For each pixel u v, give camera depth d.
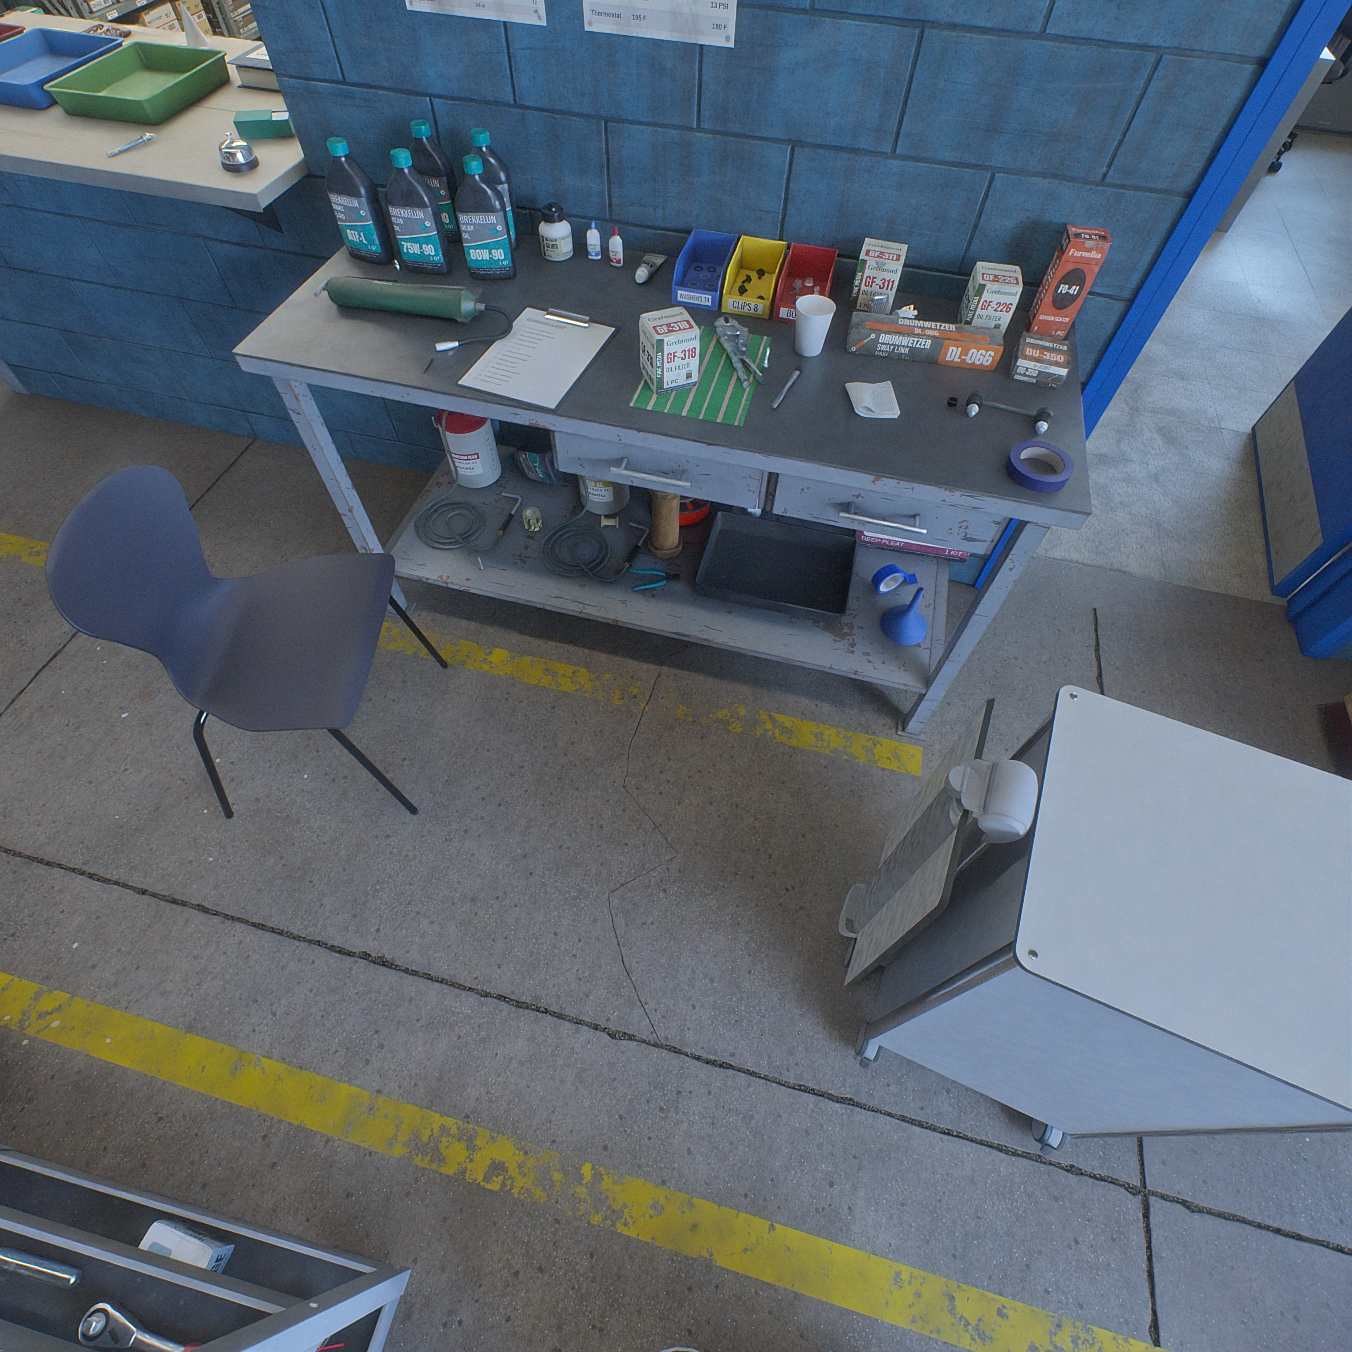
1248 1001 0.813
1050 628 2.223
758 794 1.890
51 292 2.315
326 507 2.450
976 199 1.463
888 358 1.494
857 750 1.970
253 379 2.399
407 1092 1.496
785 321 1.561
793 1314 1.314
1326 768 1.970
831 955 1.667
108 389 2.628
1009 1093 1.353
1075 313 1.495
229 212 1.920
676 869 1.773
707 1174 1.429
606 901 1.726
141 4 4.066
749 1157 1.446
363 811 1.840
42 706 1.992
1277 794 0.959
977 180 1.437
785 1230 1.382
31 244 2.179
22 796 1.843
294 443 2.605
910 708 2.049
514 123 1.568
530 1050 1.545
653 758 1.943
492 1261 1.347
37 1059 1.515
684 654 2.138
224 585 1.642
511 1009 1.589
